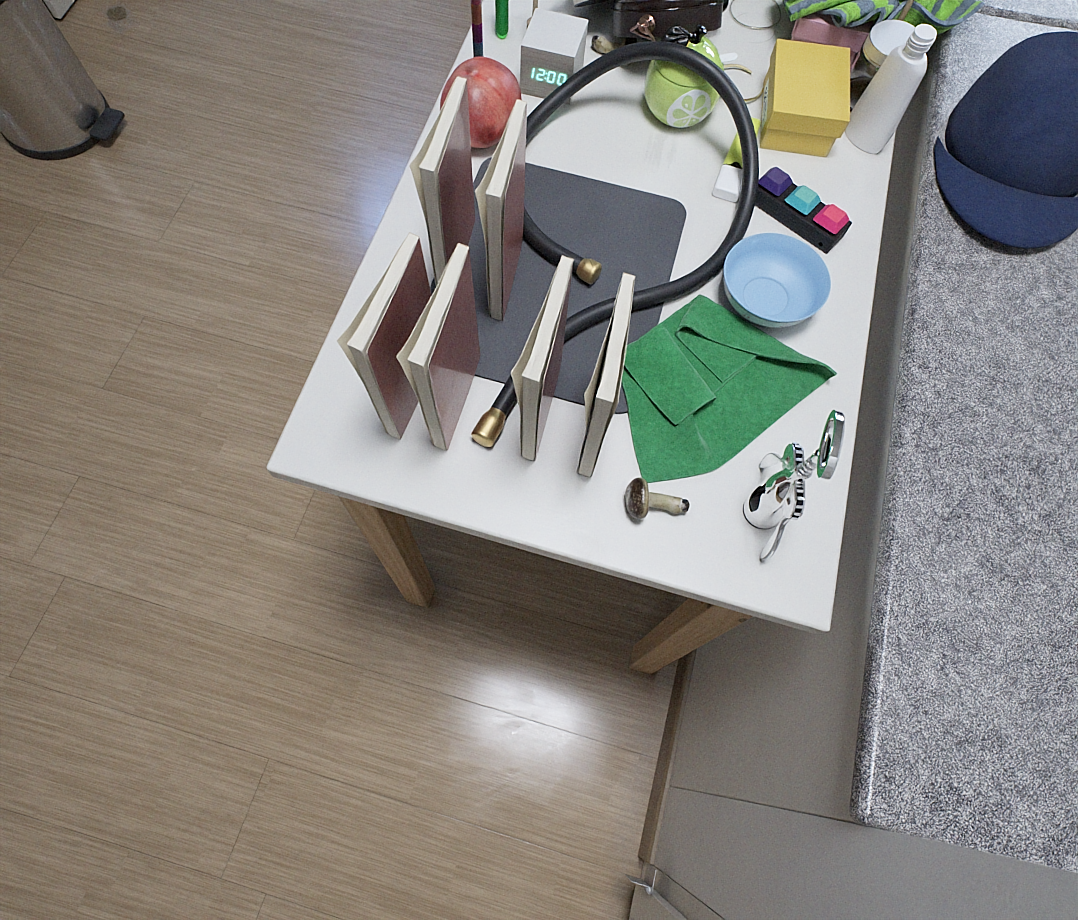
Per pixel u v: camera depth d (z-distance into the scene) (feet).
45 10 5.170
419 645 4.418
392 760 4.171
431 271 2.520
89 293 5.296
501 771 4.164
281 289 5.353
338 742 4.199
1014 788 1.763
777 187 2.564
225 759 4.150
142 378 5.048
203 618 4.443
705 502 2.227
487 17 3.003
